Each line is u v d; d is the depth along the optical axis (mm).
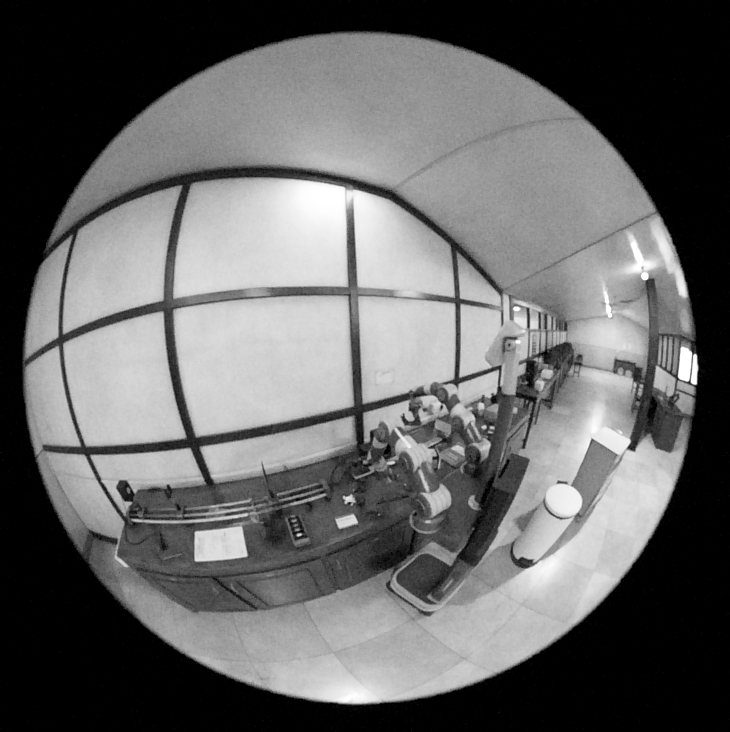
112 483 586
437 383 1032
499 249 1610
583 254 940
